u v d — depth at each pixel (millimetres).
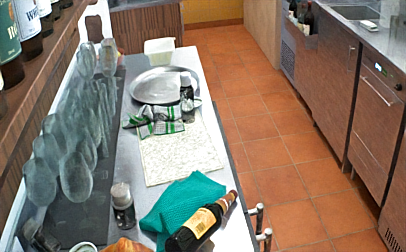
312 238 1987
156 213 936
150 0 2761
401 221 1661
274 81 3541
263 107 3165
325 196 2242
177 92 1497
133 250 816
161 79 1606
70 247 876
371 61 1842
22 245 826
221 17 4892
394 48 1749
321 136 2759
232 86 3516
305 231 2035
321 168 2461
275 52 3656
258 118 3031
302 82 3008
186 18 4836
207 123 1298
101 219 950
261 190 2345
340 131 2329
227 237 883
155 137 1245
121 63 1797
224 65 3915
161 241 860
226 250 851
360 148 2076
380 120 1816
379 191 1883
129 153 1190
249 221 971
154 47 1727
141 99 1474
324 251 1904
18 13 568
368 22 2016
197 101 1402
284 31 3398
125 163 1149
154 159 1148
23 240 836
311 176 2406
